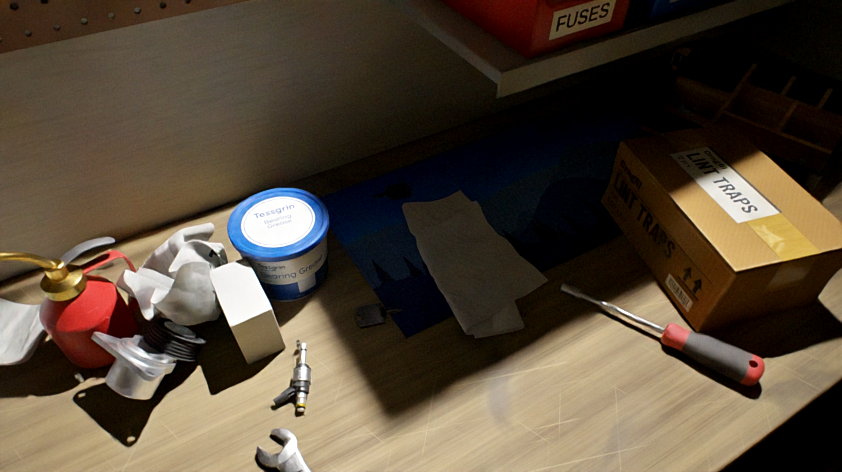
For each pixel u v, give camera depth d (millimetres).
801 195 661
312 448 559
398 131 893
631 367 626
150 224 768
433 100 889
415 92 860
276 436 563
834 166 879
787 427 1516
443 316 671
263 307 583
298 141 806
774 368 627
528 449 560
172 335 580
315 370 620
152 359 562
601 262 735
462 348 642
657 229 688
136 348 563
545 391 605
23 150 624
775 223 628
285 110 763
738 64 939
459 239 754
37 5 526
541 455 556
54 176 659
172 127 696
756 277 599
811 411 1549
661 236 683
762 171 691
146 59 629
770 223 628
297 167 835
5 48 534
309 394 600
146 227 768
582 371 622
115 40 601
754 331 661
